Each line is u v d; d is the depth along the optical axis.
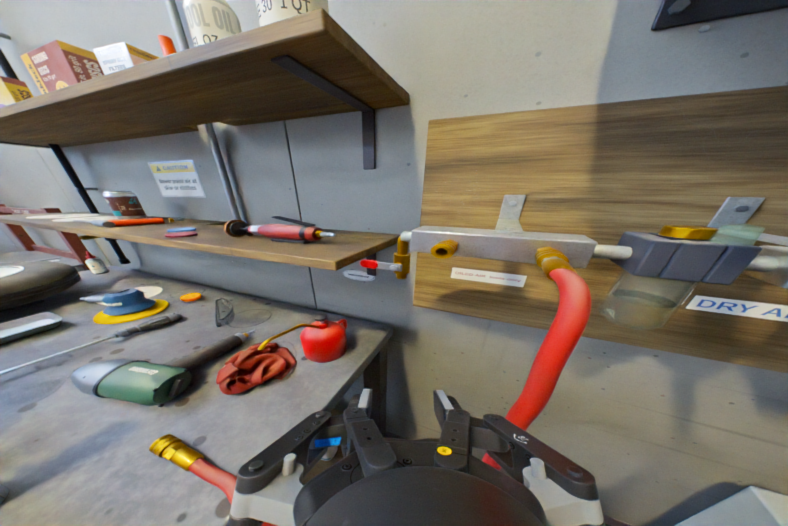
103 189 0.888
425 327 0.628
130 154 0.737
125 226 0.607
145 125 0.553
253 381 0.421
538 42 0.320
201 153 0.630
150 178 0.756
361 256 0.383
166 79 0.321
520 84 0.346
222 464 0.309
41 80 0.521
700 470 0.530
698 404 0.465
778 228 0.307
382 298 0.636
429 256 0.506
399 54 0.381
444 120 0.383
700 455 0.514
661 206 0.337
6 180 1.172
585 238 0.264
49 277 0.701
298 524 0.077
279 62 0.271
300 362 0.493
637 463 0.584
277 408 0.389
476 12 0.328
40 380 0.441
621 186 0.343
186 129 0.586
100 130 0.604
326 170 0.521
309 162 0.527
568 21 0.303
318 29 0.221
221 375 0.426
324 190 0.547
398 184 0.478
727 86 0.282
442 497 0.063
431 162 0.419
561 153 0.350
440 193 0.438
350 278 0.643
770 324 0.354
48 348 0.530
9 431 0.348
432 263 0.511
